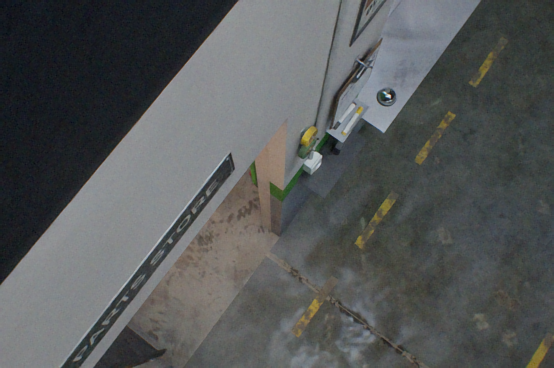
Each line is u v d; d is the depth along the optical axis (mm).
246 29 782
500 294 3318
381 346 3253
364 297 3313
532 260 3361
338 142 2322
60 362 1015
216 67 774
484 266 3353
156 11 537
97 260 846
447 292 3320
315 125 1837
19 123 461
